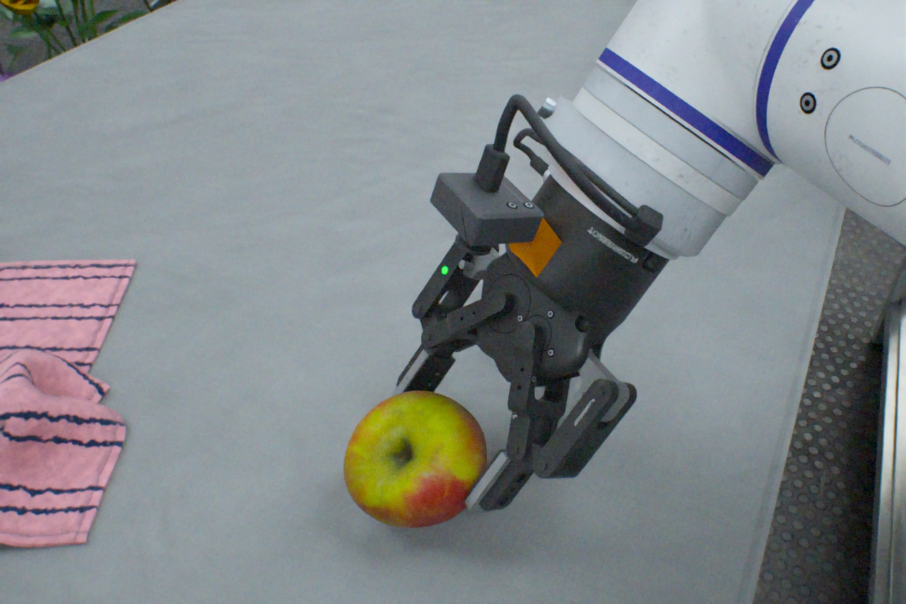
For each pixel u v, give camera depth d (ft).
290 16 3.176
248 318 1.876
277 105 2.638
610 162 1.218
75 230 2.086
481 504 1.386
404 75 2.850
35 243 2.037
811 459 4.979
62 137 2.418
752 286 2.071
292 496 1.520
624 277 1.292
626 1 3.494
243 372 1.749
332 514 1.496
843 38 0.981
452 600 1.382
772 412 1.749
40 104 2.556
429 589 1.395
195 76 2.756
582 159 1.241
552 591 1.405
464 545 1.463
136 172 2.301
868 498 4.782
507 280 1.436
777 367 1.854
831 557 4.468
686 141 1.186
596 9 3.407
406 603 1.373
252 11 3.192
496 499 1.370
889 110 0.925
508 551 1.459
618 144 1.214
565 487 1.571
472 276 1.516
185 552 1.421
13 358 1.589
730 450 1.663
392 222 2.190
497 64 2.958
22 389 1.487
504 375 1.401
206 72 2.783
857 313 6.049
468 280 1.554
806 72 1.017
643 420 1.711
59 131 2.442
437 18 3.243
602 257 1.270
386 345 1.835
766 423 1.724
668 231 1.239
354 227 2.164
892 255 6.627
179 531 1.451
